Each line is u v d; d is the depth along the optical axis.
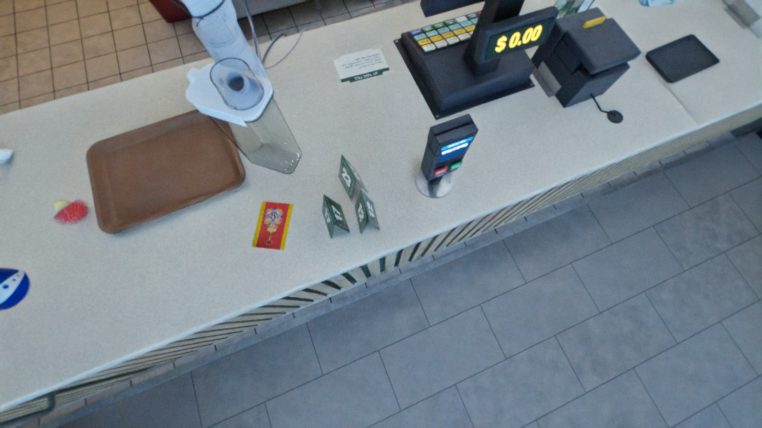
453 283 1.559
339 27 0.877
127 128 0.750
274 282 0.646
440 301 1.528
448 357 1.448
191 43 1.991
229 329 0.990
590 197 1.736
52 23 2.004
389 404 1.378
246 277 0.647
